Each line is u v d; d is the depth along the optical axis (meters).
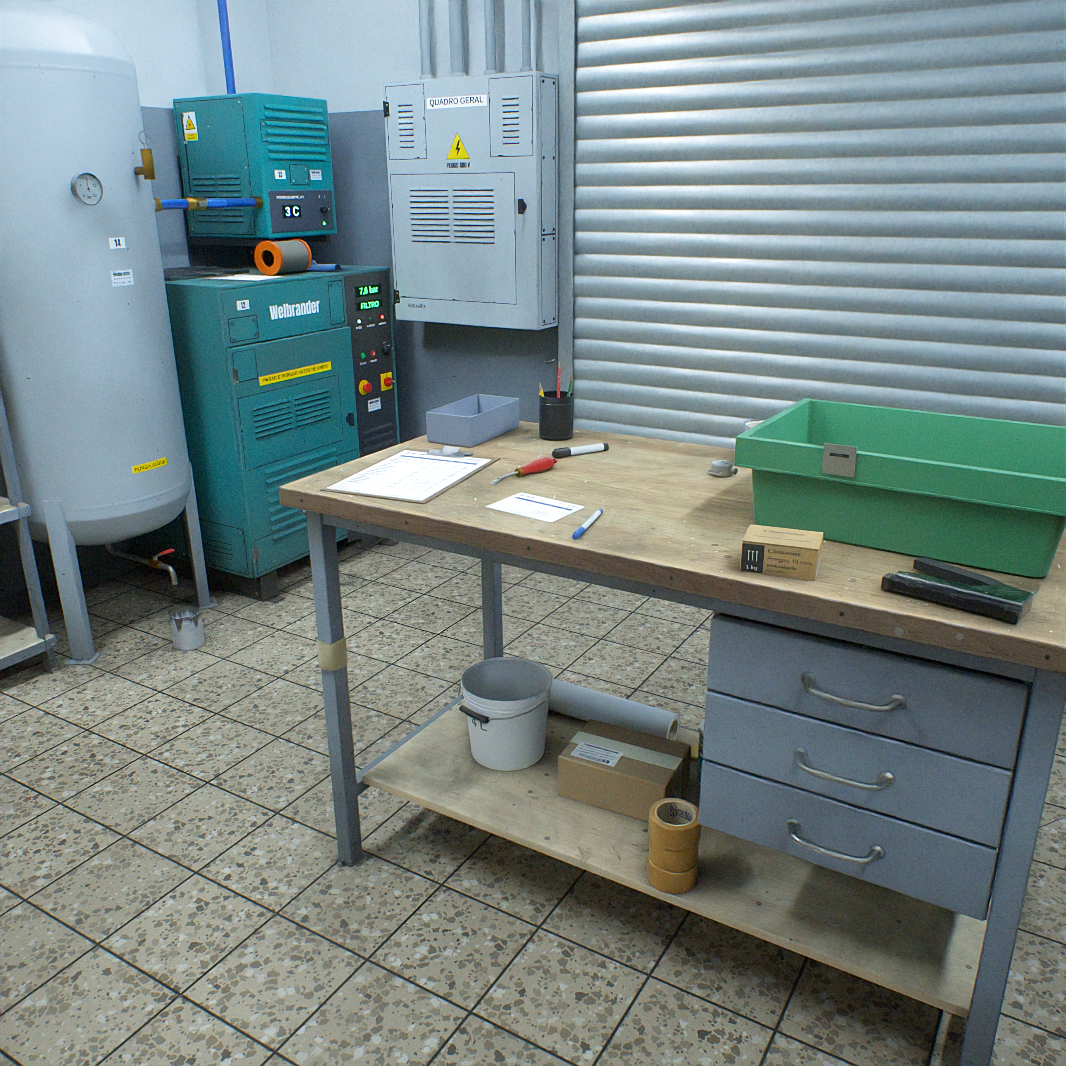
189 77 3.685
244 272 3.537
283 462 3.437
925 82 2.735
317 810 2.342
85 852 2.201
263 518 3.400
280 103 3.483
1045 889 2.059
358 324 3.679
